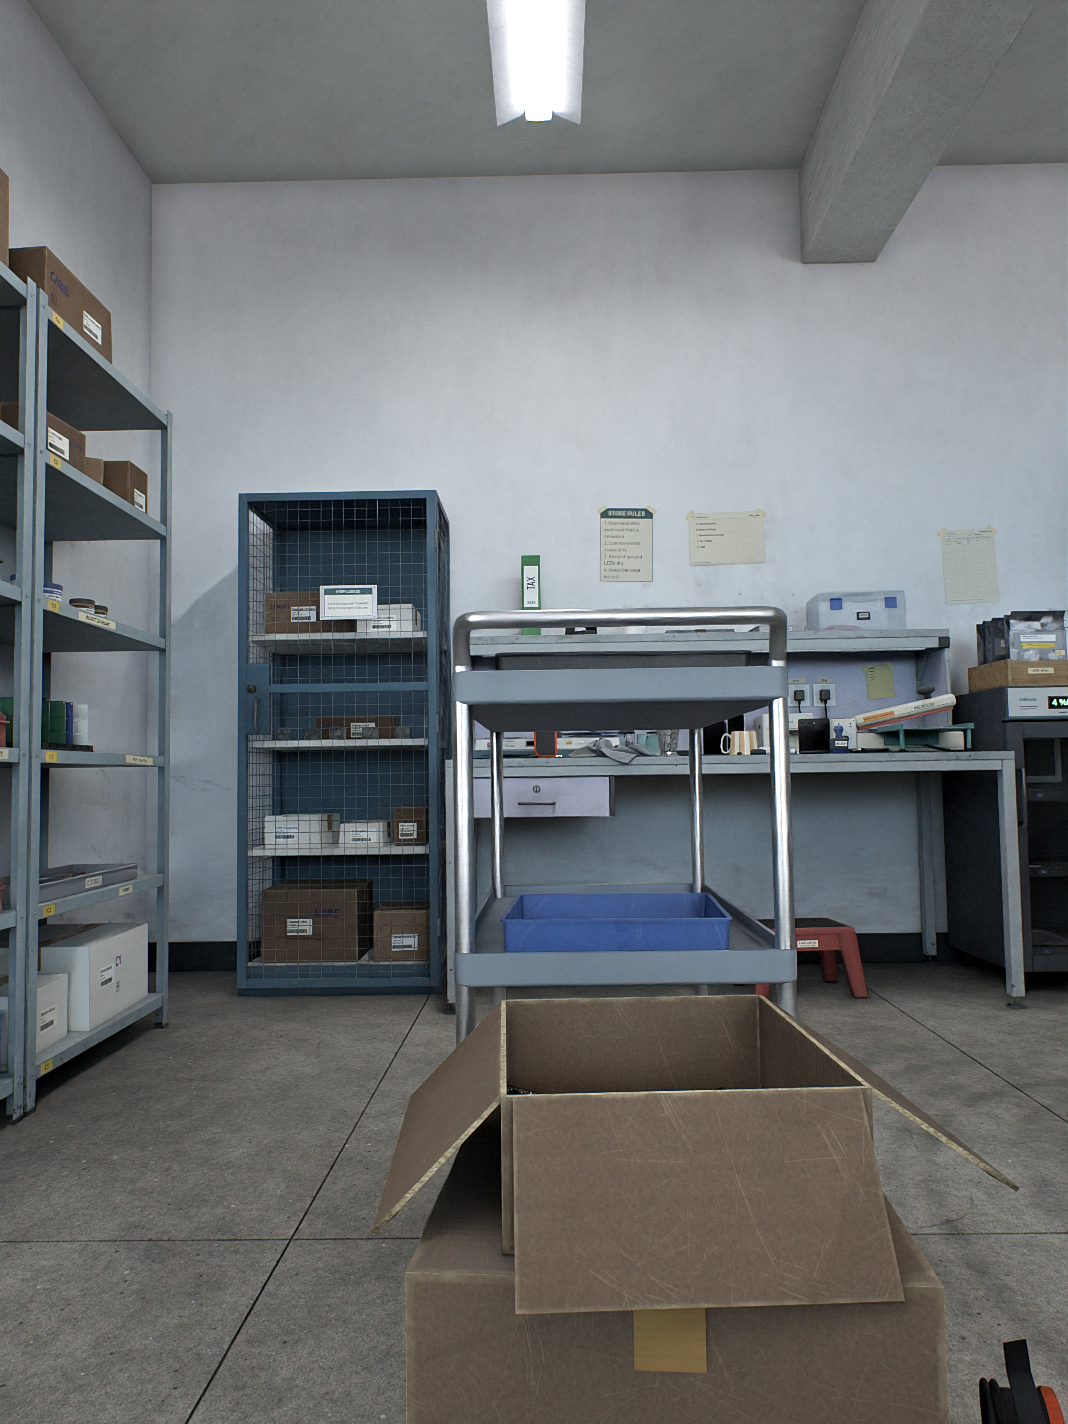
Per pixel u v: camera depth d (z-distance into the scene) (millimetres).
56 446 2373
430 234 3878
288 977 3272
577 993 3236
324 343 3858
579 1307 609
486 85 3378
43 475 2224
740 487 3799
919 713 3297
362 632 3325
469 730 1190
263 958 3261
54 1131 2021
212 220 3895
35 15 3026
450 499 3813
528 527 3802
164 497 2978
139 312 3765
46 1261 1471
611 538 3792
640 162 3815
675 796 3732
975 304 3829
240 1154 1881
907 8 2686
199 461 3837
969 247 3843
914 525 3780
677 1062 976
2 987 2279
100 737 3386
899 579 3769
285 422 3841
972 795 3424
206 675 3786
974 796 3408
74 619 2367
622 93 3428
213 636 3795
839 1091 687
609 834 3727
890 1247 633
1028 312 3824
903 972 3497
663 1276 620
